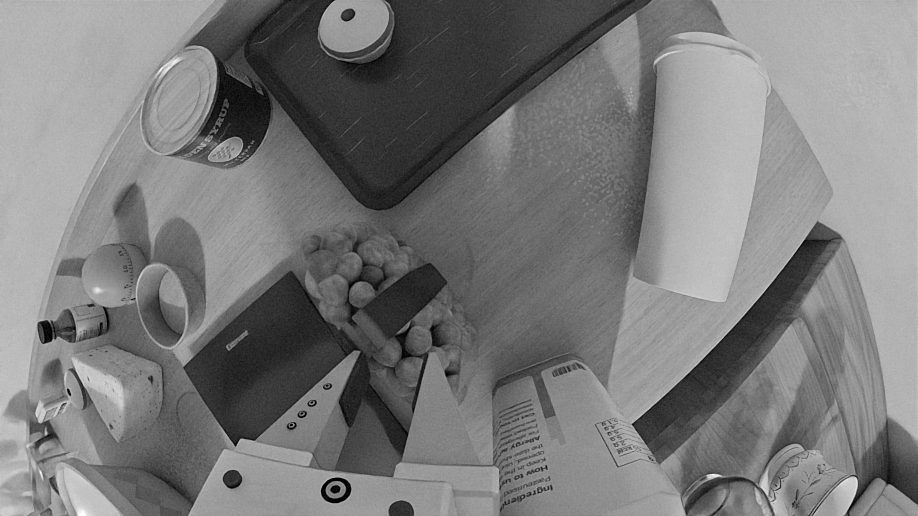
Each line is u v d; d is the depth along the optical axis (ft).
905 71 0.353
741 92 0.646
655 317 0.966
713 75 0.660
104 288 0.824
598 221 0.960
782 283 1.173
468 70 0.945
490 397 0.999
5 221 0.518
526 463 0.551
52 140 0.590
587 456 0.506
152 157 1.010
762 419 0.950
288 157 0.987
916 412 0.712
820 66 0.662
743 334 1.173
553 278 0.973
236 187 1.000
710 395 1.056
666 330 0.967
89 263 0.796
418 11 0.940
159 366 1.032
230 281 1.017
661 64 0.778
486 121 0.907
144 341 1.051
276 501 0.274
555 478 0.485
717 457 0.964
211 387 0.987
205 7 0.777
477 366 0.995
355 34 0.821
